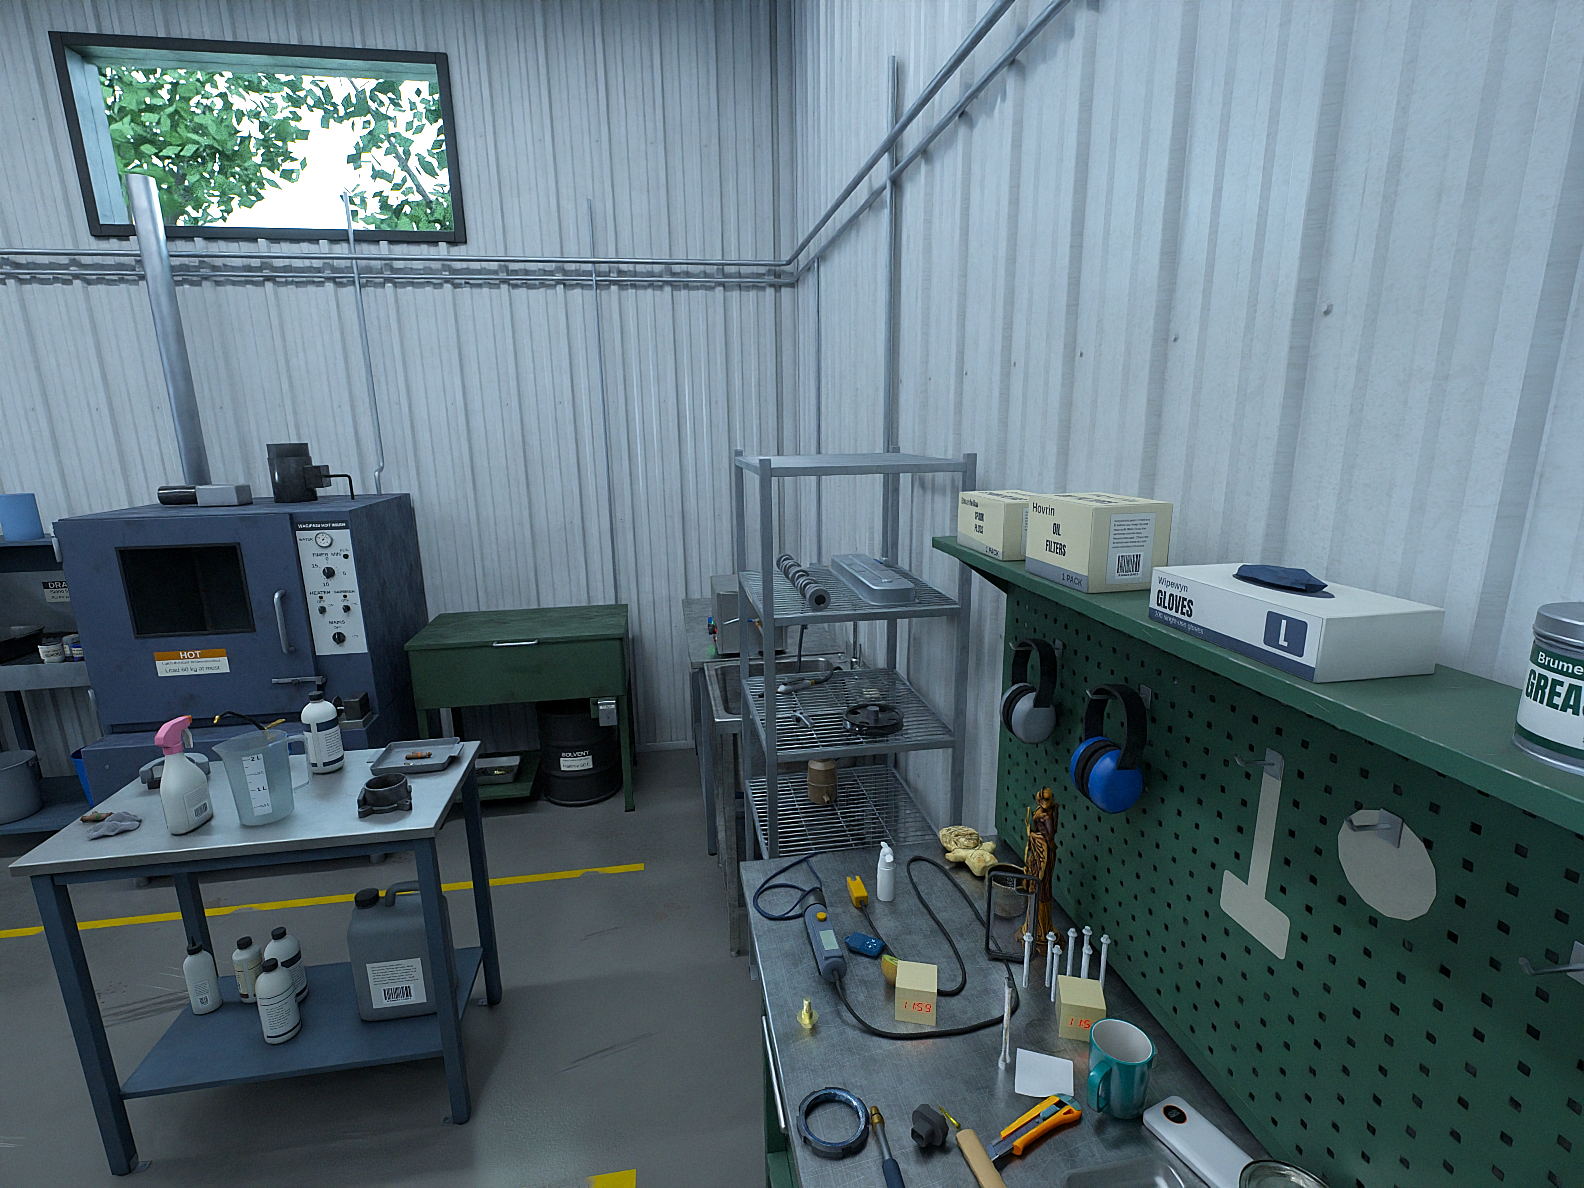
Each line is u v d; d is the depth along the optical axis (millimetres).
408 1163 1949
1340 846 837
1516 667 700
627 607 3964
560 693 3507
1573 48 616
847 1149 995
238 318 3578
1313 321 893
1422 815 744
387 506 3503
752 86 3711
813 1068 1129
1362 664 681
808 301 3682
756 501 4169
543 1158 1956
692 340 3932
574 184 3681
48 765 3880
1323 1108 879
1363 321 824
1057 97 1402
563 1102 2117
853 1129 1030
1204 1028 1074
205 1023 2132
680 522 4111
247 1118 2084
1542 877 643
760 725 1998
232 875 3227
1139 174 1184
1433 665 694
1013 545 1279
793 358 4014
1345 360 848
